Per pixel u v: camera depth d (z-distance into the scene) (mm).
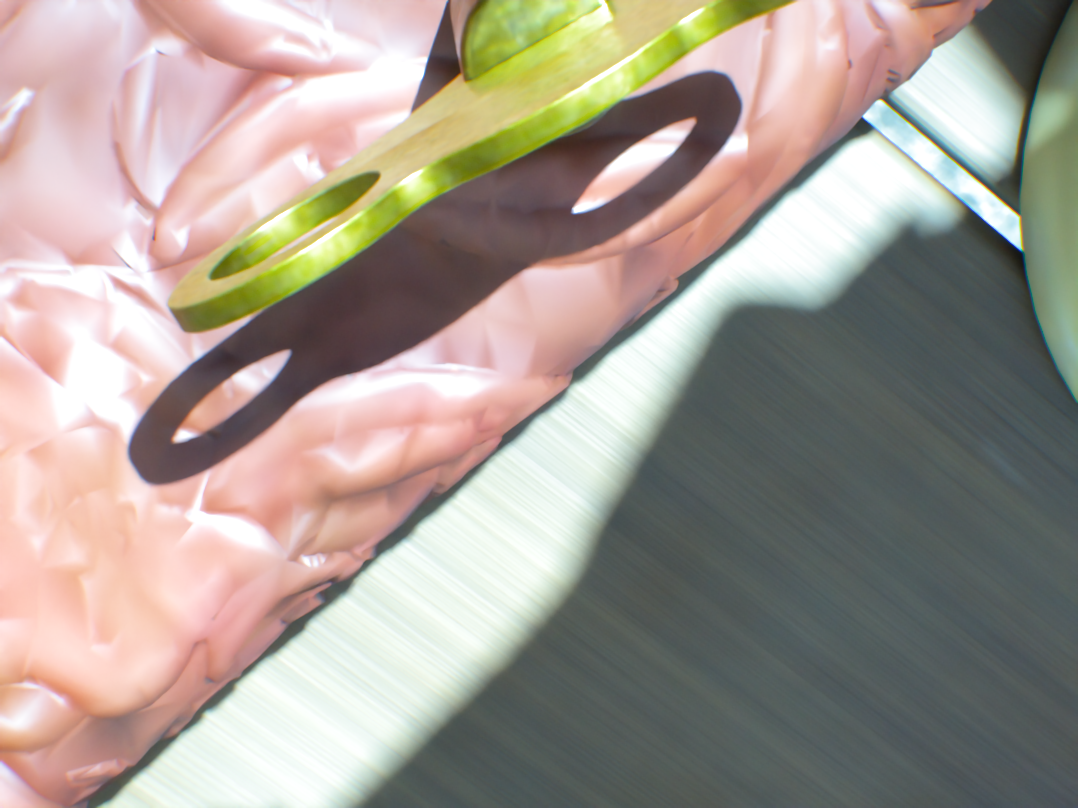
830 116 155
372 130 152
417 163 117
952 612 267
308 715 266
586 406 258
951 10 154
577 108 113
